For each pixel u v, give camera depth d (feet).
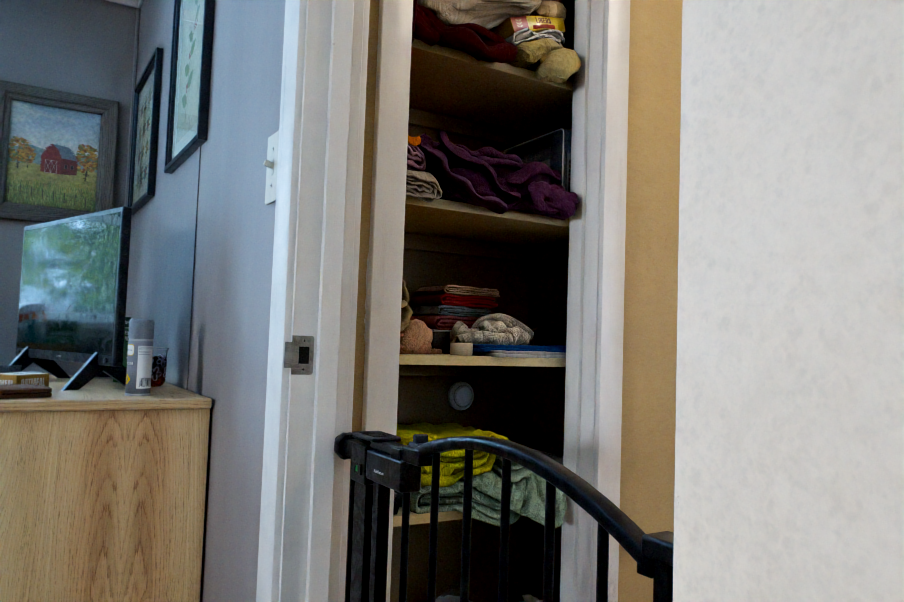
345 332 3.615
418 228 5.500
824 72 0.980
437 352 4.989
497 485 4.670
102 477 4.359
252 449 3.923
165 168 6.420
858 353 0.911
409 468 2.952
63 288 5.482
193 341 5.340
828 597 0.931
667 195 5.285
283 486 3.443
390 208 4.052
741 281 1.095
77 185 8.669
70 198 8.626
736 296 1.103
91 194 8.745
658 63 5.280
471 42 4.557
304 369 3.493
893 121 0.885
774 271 1.039
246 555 3.901
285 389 3.463
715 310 1.141
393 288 4.049
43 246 5.794
